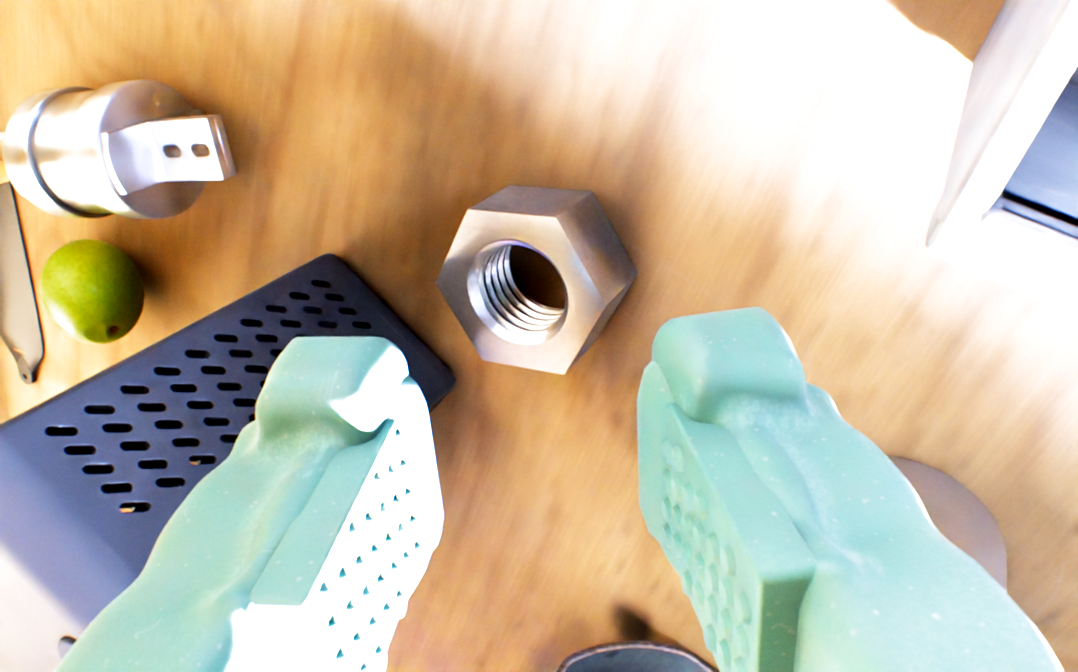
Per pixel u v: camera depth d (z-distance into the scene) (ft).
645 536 0.619
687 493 0.308
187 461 0.458
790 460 0.296
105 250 0.705
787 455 0.299
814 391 0.340
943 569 0.249
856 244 0.469
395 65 0.549
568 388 0.595
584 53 0.492
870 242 0.465
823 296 0.489
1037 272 0.208
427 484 0.356
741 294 0.510
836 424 0.320
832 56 0.436
